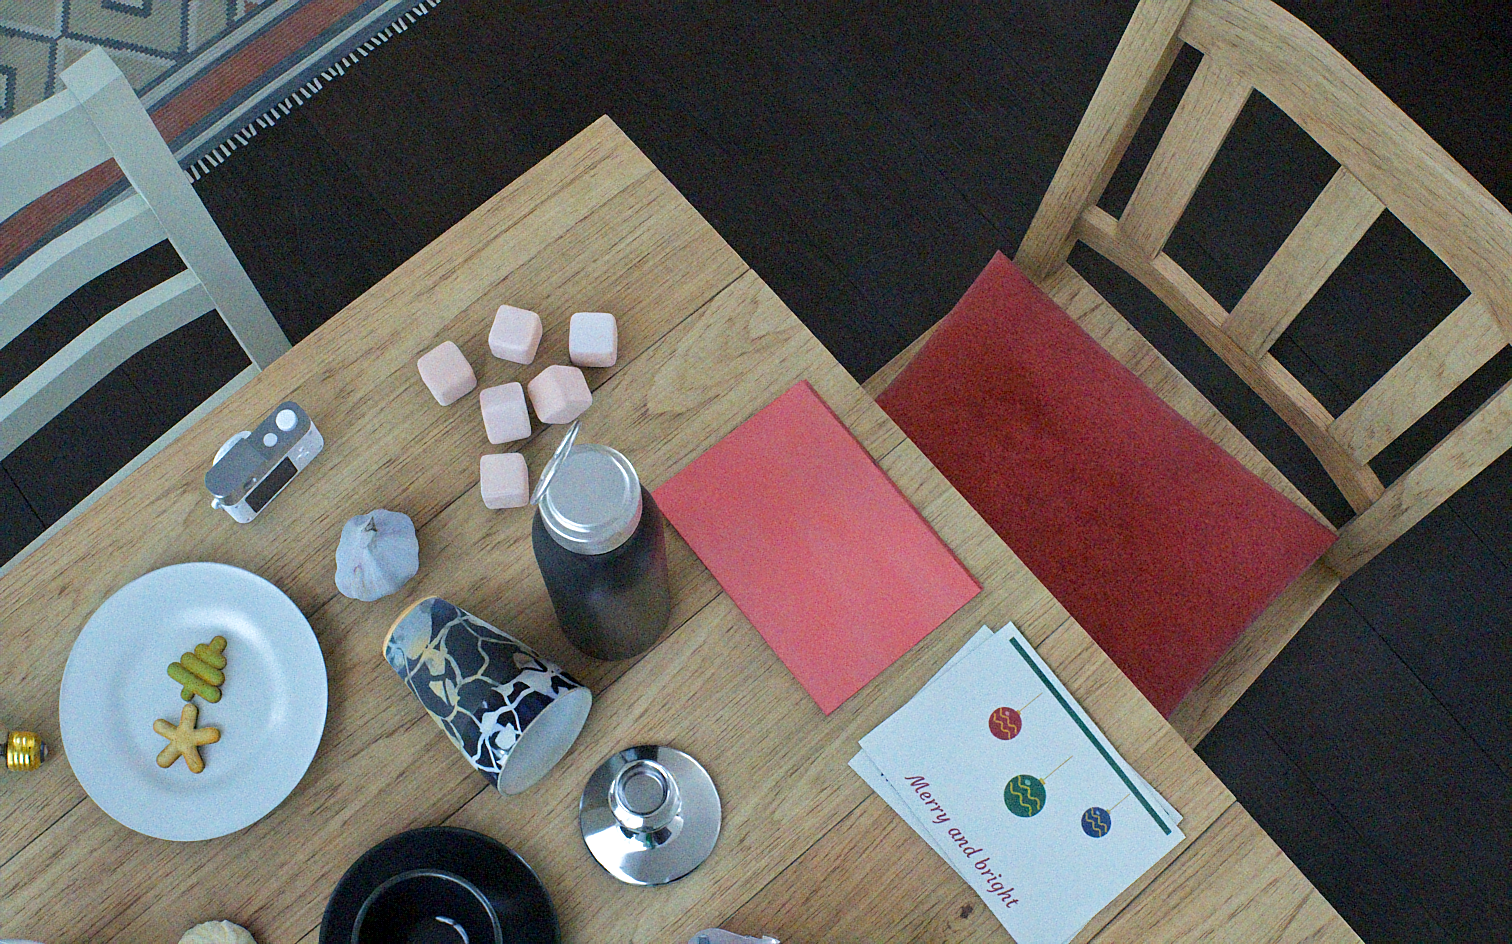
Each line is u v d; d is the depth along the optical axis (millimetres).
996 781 1061
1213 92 1199
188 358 1938
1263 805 1809
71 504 1880
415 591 1093
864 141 2045
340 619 1086
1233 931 1037
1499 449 1158
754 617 1088
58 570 1090
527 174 1187
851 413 1137
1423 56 2110
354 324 1149
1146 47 1189
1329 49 1092
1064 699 1078
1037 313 1366
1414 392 1229
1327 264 1219
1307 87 1118
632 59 2073
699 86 2063
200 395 1925
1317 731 1835
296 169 2017
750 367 1146
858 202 2019
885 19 2100
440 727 1025
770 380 1143
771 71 2072
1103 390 1330
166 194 1174
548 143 2034
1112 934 1035
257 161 2019
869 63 2079
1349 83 1084
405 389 1135
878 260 1996
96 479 1890
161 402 1921
